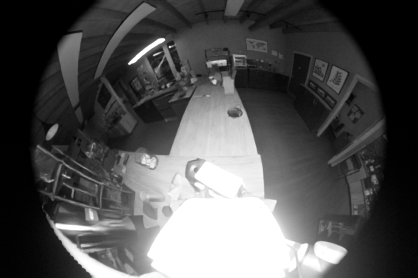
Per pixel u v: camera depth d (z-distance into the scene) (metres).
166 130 2.194
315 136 1.026
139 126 2.863
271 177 1.049
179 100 1.210
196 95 1.164
